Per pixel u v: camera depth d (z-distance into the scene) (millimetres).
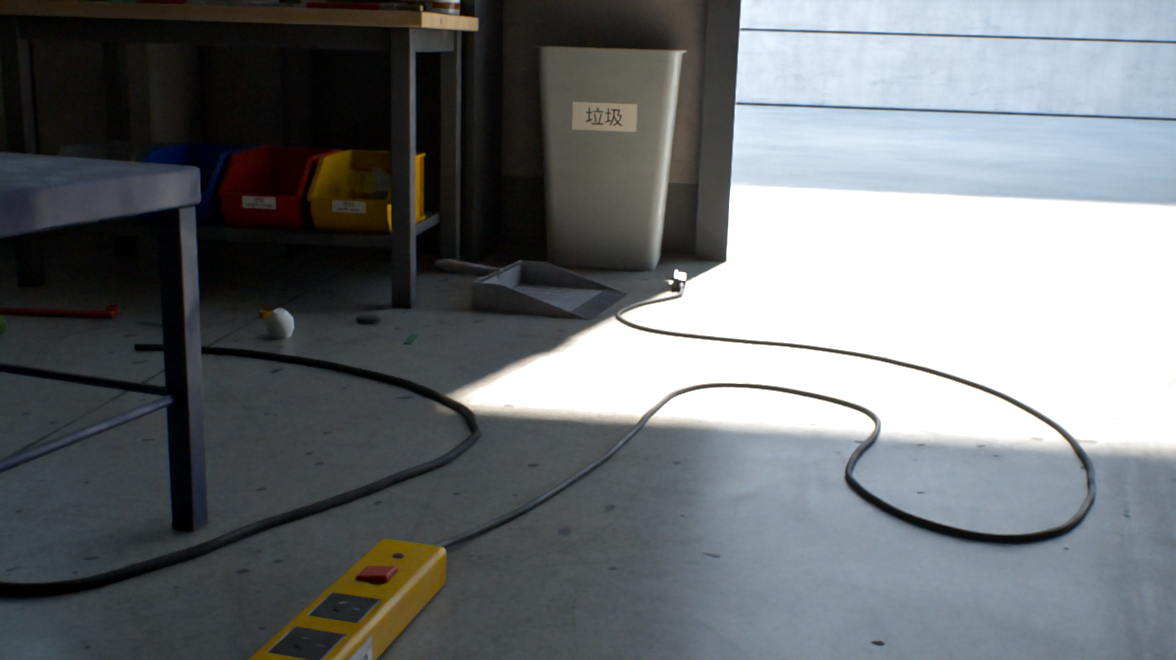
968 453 1450
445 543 1113
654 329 2007
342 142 2657
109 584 1038
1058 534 1212
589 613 1013
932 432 1527
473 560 1109
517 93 2744
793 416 1575
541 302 2106
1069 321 2197
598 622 997
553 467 1358
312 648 862
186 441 1131
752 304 2257
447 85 2386
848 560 1134
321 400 1580
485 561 1107
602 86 2454
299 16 2011
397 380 1657
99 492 1243
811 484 1330
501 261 2616
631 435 1464
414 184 2105
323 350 1831
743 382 1702
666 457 1403
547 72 2460
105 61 2457
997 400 1678
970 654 964
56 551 1100
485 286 2130
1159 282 2613
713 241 2695
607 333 1995
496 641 961
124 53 2474
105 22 2089
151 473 1301
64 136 2894
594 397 1632
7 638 941
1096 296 2436
